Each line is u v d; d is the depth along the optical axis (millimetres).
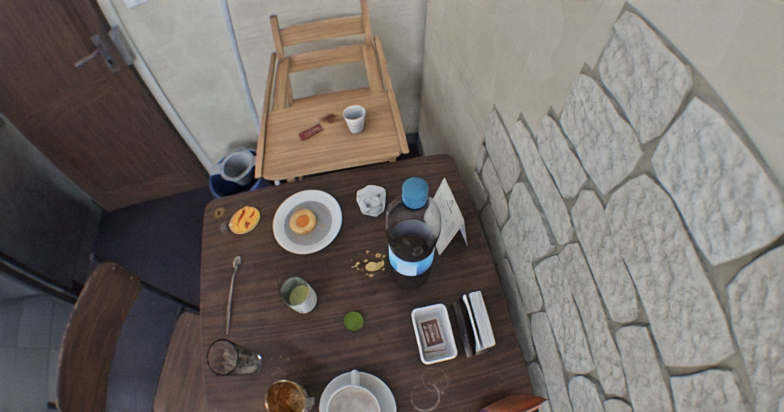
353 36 1182
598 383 453
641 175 323
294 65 1119
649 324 335
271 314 661
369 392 530
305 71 1277
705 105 212
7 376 979
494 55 663
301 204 783
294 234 746
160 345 1266
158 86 1086
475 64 783
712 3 173
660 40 247
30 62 650
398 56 1315
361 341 643
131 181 1453
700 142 228
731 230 206
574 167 461
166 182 1551
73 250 1299
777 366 152
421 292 696
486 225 917
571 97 430
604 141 380
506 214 762
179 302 933
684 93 238
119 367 1182
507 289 817
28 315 1212
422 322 653
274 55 1055
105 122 1075
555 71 461
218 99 1269
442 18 956
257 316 657
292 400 574
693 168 243
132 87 997
